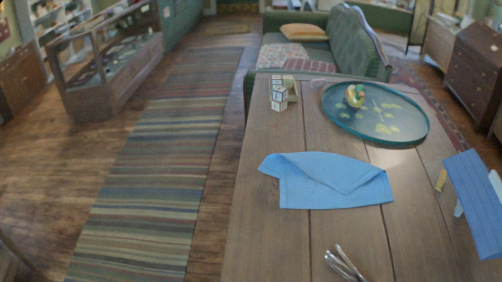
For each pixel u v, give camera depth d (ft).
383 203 2.479
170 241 5.132
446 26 8.593
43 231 5.193
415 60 11.421
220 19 15.182
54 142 7.400
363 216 2.390
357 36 5.266
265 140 3.048
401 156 2.904
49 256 4.786
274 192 2.571
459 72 8.088
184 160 6.557
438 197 2.521
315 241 2.239
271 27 8.656
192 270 4.773
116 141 7.183
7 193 5.985
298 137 3.082
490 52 6.106
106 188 6.015
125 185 6.067
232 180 6.143
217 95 8.497
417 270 2.027
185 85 9.061
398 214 2.395
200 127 7.394
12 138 7.911
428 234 2.244
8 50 8.093
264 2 15.572
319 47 7.676
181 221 5.430
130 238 5.154
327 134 3.124
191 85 9.035
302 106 3.529
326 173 2.684
